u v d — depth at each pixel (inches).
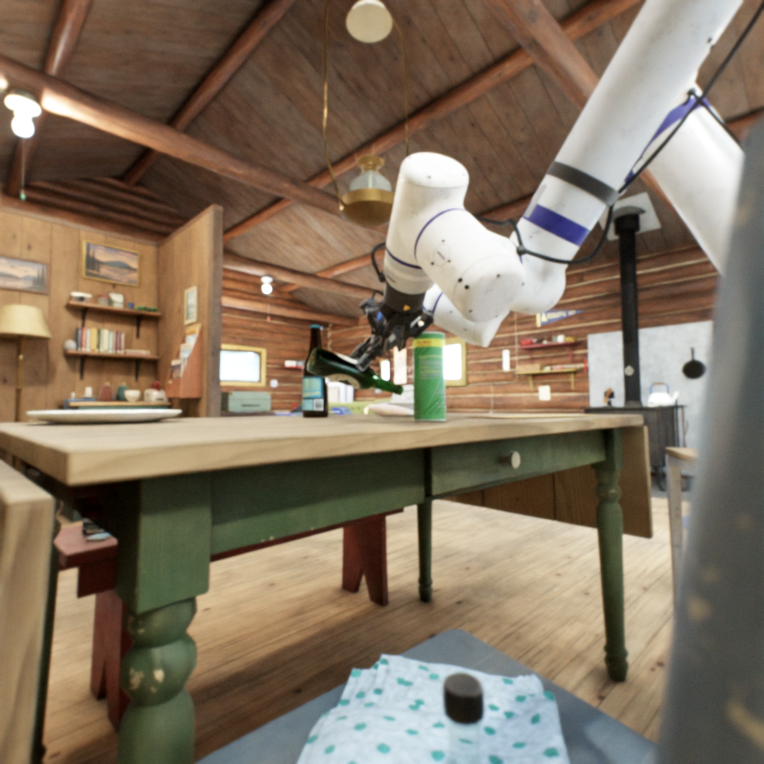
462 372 266.00
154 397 136.74
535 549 96.28
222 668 53.63
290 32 159.45
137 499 16.88
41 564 13.38
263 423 33.31
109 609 47.10
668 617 66.10
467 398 264.77
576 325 221.99
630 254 183.31
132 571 16.91
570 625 63.47
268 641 59.49
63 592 76.43
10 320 116.48
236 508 20.27
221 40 164.29
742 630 4.31
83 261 138.38
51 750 41.75
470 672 21.04
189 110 196.54
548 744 15.68
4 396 124.66
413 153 189.42
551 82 148.53
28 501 13.28
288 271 211.65
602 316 212.29
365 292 245.93
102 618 48.59
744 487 4.36
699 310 186.41
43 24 131.27
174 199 271.97
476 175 190.00
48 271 132.25
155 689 16.95
